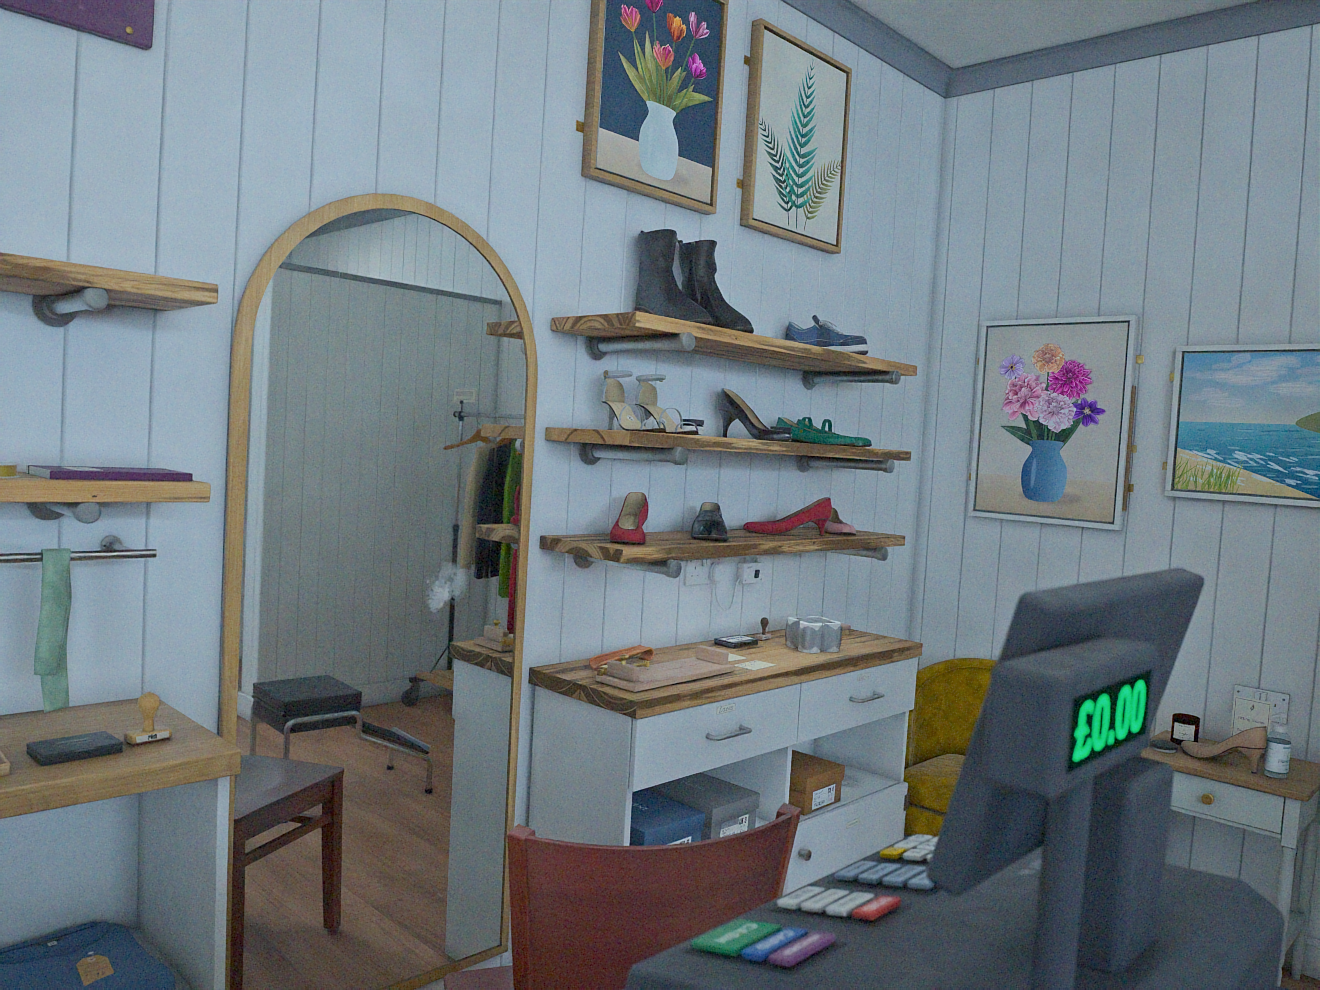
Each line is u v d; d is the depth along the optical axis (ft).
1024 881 2.433
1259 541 9.484
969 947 2.053
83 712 5.402
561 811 7.652
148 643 5.796
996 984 1.889
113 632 5.651
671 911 4.373
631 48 8.021
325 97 6.311
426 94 6.832
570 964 4.344
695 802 8.101
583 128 7.850
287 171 6.174
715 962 2.134
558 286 7.805
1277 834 8.293
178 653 5.925
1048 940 1.668
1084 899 1.952
